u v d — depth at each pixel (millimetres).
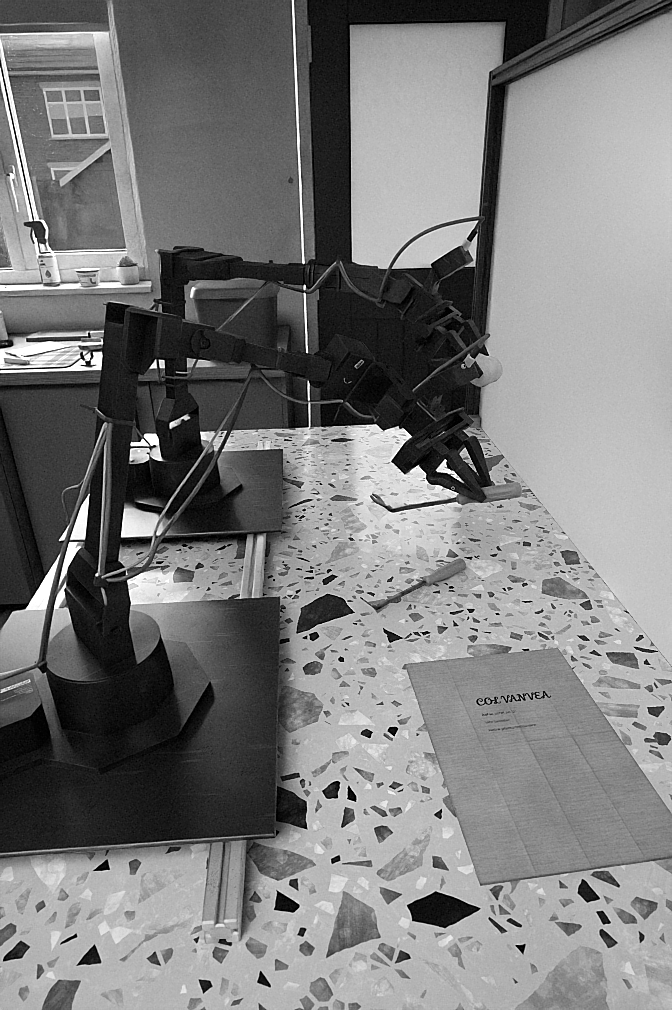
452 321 961
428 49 2166
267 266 989
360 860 600
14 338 2406
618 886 572
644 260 845
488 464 1432
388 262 2463
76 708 673
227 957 527
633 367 886
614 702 773
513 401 1387
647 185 830
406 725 748
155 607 908
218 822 598
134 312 582
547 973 511
